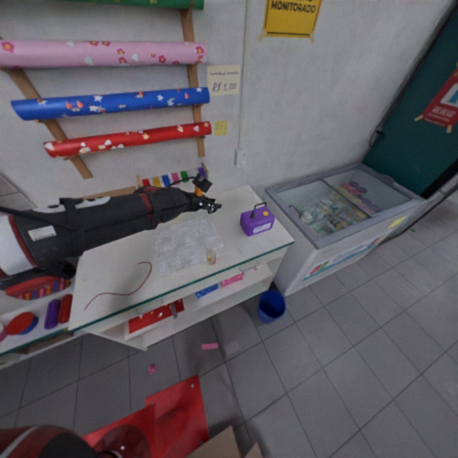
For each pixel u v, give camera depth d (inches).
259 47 31.57
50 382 49.17
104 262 35.36
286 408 46.92
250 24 28.92
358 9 33.85
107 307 29.78
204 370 51.70
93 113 26.54
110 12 22.57
